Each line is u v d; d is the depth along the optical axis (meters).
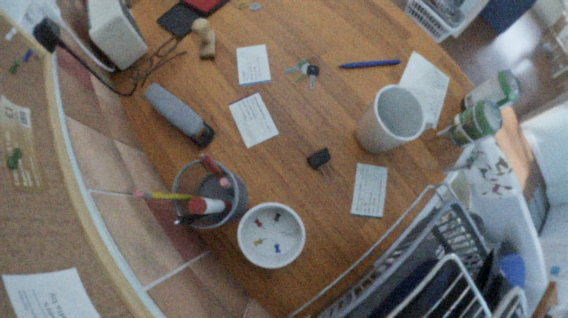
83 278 0.087
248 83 0.397
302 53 0.413
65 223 0.101
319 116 0.385
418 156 0.372
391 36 0.432
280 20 0.433
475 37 1.628
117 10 0.285
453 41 1.583
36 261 0.059
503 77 0.259
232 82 0.397
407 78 0.407
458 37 1.602
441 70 0.417
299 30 0.427
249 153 0.369
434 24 1.428
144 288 0.143
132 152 0.303
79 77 0.243
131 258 0.151
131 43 0.358
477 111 0.287
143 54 0.404
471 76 1.500
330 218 0.348
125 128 0.332
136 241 0.175
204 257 0.287
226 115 0.383
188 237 0.289
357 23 0.437
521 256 0.433
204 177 0.349
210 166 0.242
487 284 0.171
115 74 0.404
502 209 0.471
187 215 0.229
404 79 0.406
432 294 0.193
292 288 0.321
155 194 0.208
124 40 0.339
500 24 1.577
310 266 0.330
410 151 0.374
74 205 0.118
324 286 0.322
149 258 0.175
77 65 0.251
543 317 0.239
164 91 0.338
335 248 0.337
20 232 0.058
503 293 0.172
